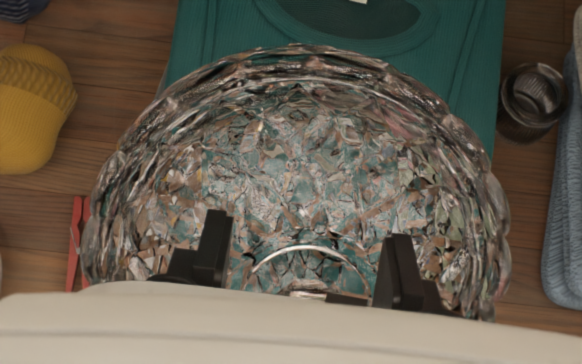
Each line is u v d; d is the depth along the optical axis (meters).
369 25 0.744
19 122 0.697
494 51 0.753
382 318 0.071
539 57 0.814
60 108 0.718
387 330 0.069
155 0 0.792
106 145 0.752
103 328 0.066
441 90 0.737
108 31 0.780
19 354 0.064
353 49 0.735
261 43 0.733
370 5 0.749
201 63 0.723
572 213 0.726
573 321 0.750
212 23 0.730
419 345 0.067
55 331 0.066
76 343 0.065
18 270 0.717
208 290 0.205
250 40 0.733
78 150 0.749
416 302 0.245
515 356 0.067
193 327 0.067
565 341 0.071
